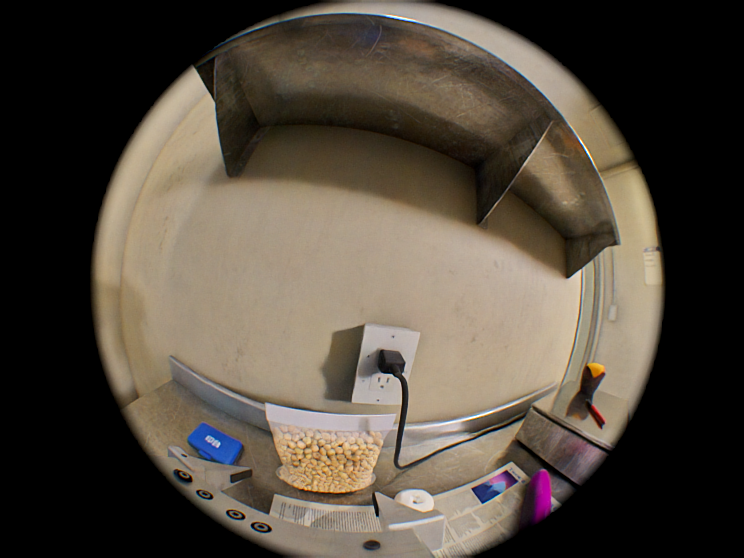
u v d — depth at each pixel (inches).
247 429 6.82
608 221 5.60
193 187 7.38
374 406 9.80
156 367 5.96
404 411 5.19
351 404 9.56
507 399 12.00
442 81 4.36
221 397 7.14
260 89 4.41
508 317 11.64
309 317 9.27
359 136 9.76
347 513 3.06
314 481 4.16
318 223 9.37
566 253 13.99
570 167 5.10
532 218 12.61
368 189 9.85
